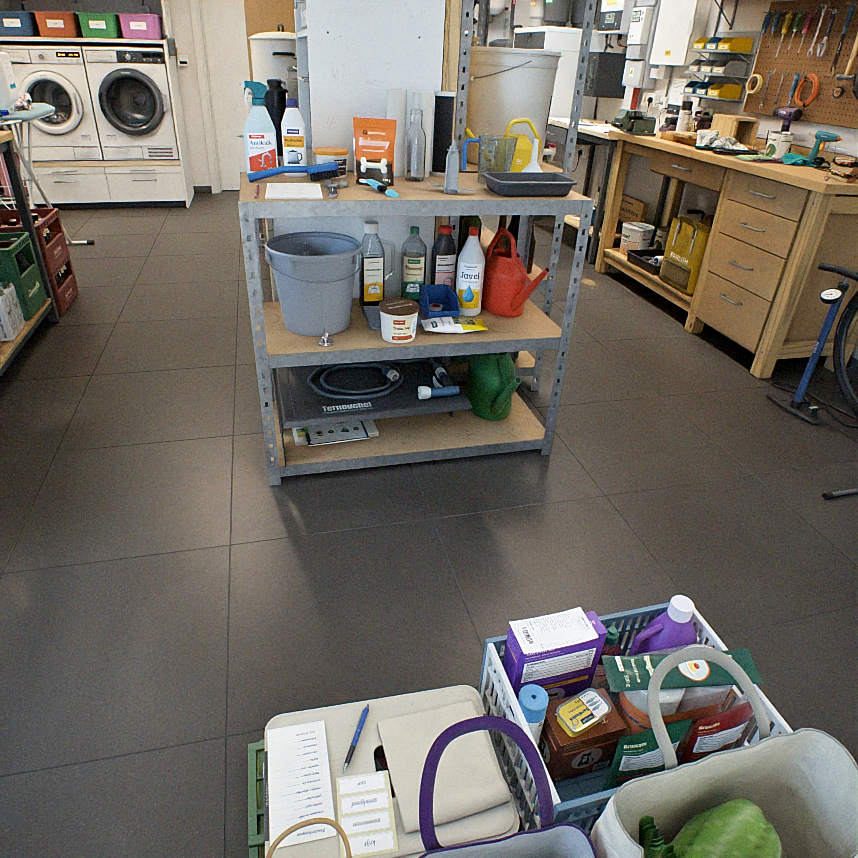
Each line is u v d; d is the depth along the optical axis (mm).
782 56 3177
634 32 4176
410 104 1938
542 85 2072
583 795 1193
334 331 1913
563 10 4644
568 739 1147
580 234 1813
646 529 1911
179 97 5295
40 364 2673
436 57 1884
